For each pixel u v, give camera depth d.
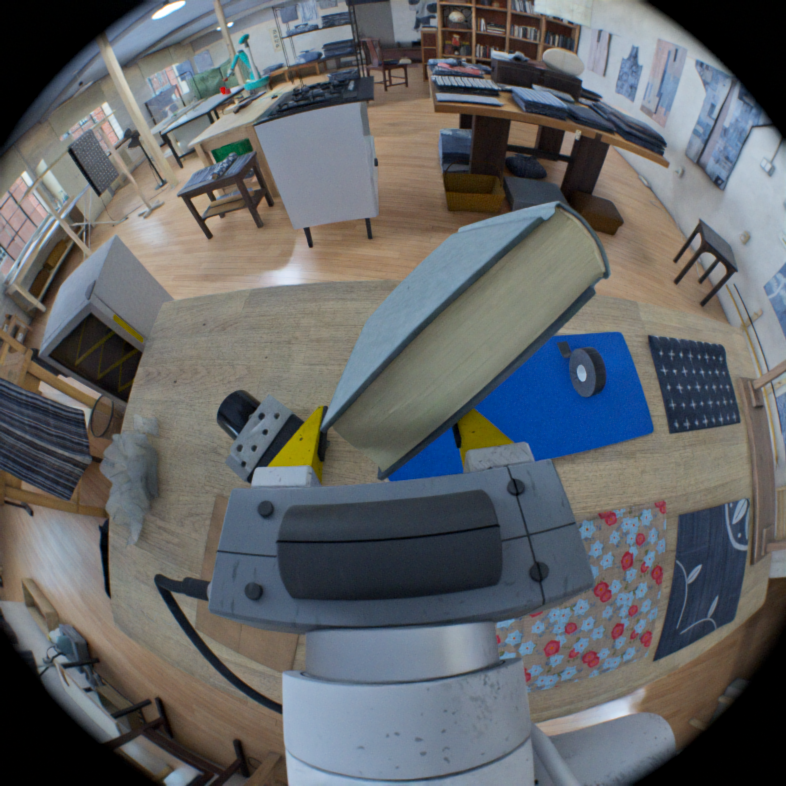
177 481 0.497
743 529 0.319
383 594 0.073
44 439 0.500
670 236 1.750
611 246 1.681
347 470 0.490
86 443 0.734
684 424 0.452
